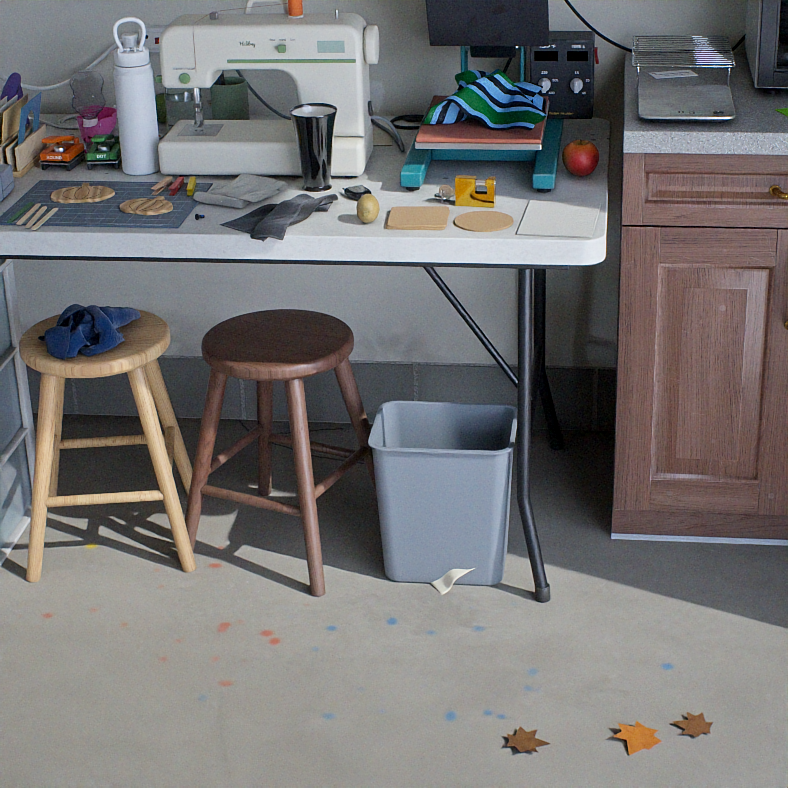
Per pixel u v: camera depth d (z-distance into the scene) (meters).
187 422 3.913
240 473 3.672
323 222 2.916
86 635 3.098
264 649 3.040
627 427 3.188
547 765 2.709
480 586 3.216
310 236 2.855
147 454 3.769
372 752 2.754
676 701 2.857
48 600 3.214
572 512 3.470
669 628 3.063
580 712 2.837
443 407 3.266
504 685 2.916
